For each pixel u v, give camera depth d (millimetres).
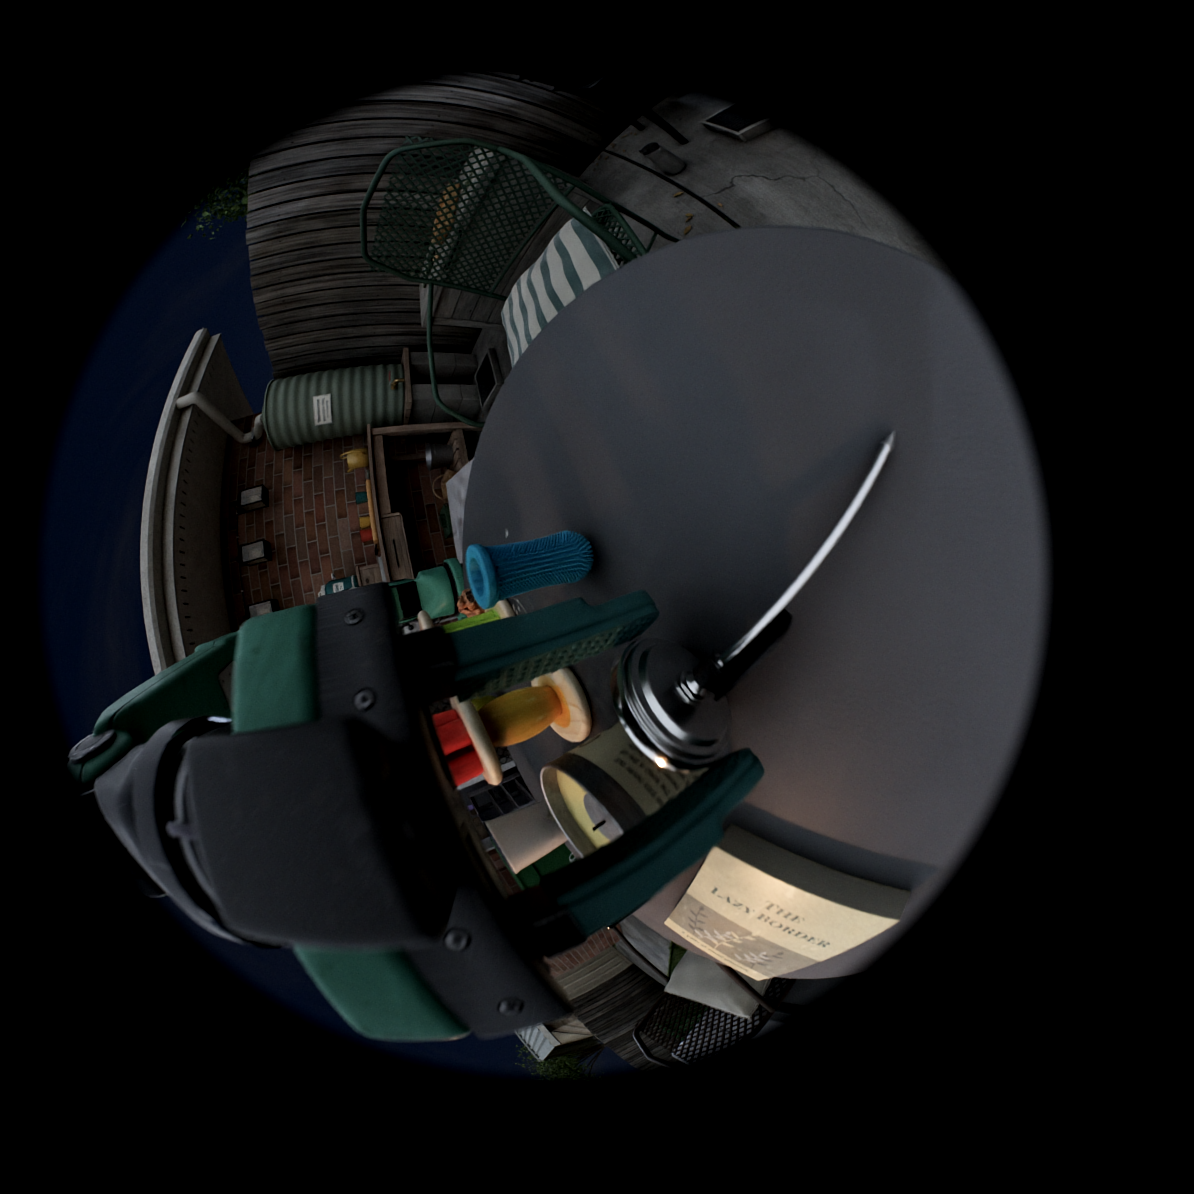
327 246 549
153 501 563
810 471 63
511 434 215
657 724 76
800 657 75
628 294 93
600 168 391
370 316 1200
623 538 143
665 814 60
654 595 133
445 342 1712
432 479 2171
